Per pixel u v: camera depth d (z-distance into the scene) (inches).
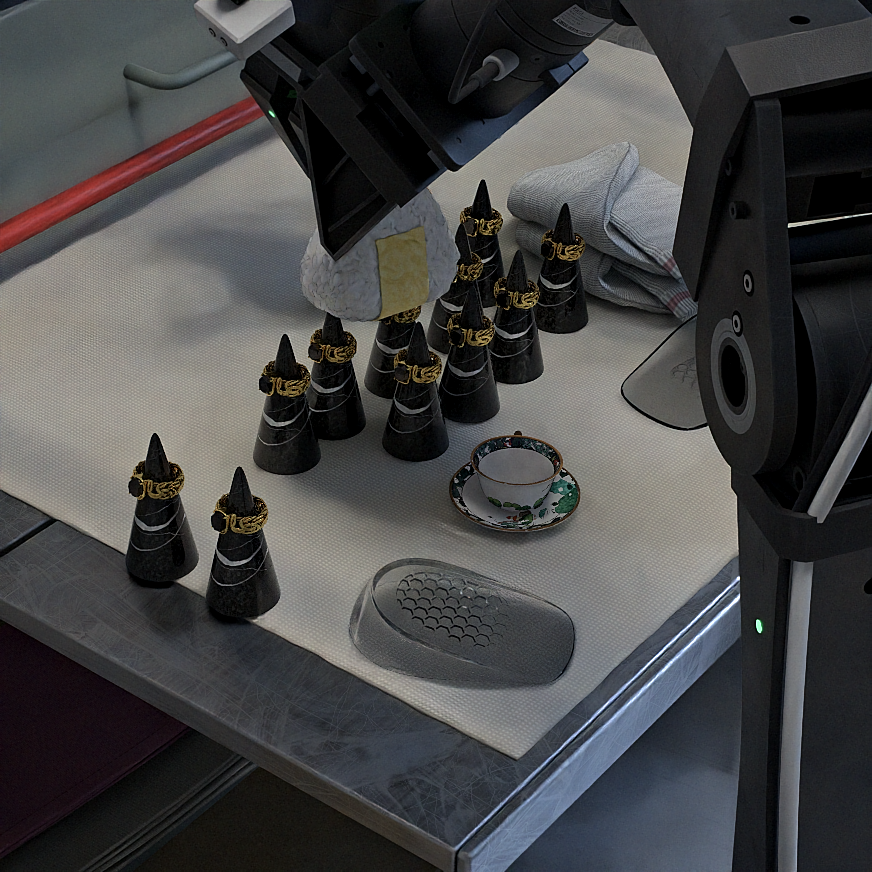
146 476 39.52
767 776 27.21
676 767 41.96
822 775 28.58
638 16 29.08
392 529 41.96
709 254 26.74
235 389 46.06
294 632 39.29
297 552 41.27
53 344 47.42
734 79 24.97
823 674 27.90
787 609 27.32
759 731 28.69
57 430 44.60
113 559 41.14
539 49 35.27
